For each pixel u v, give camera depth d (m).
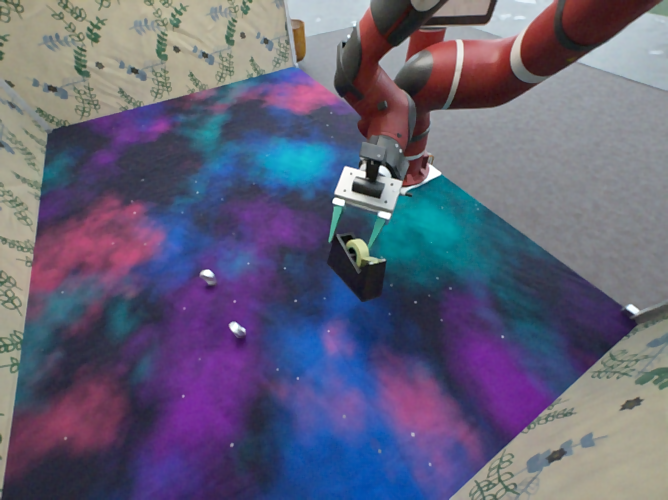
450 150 2.299
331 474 0.457
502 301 0.631
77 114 1.202
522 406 0.505
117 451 0.488
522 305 0.623
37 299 0.683
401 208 0.825
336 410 0.512
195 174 0.966
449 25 0.574
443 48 0.552
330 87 3.117
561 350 0.562
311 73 3.373
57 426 0.515
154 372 0.566
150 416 0.519
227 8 1.209
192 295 0.672
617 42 3.534
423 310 0.625
